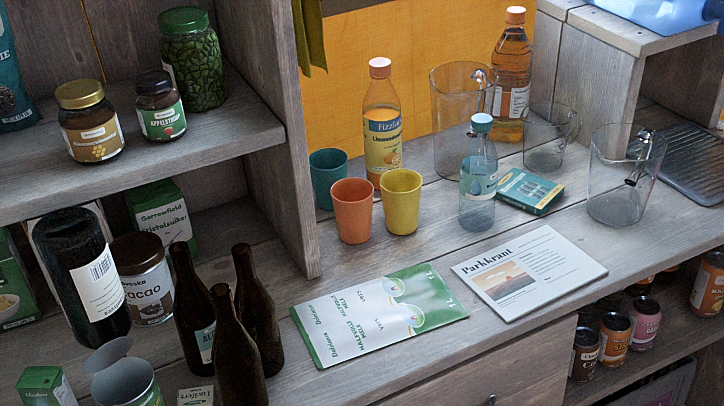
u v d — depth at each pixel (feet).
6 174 3.059
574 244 3.995
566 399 4.733
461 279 3.802
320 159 4.346
